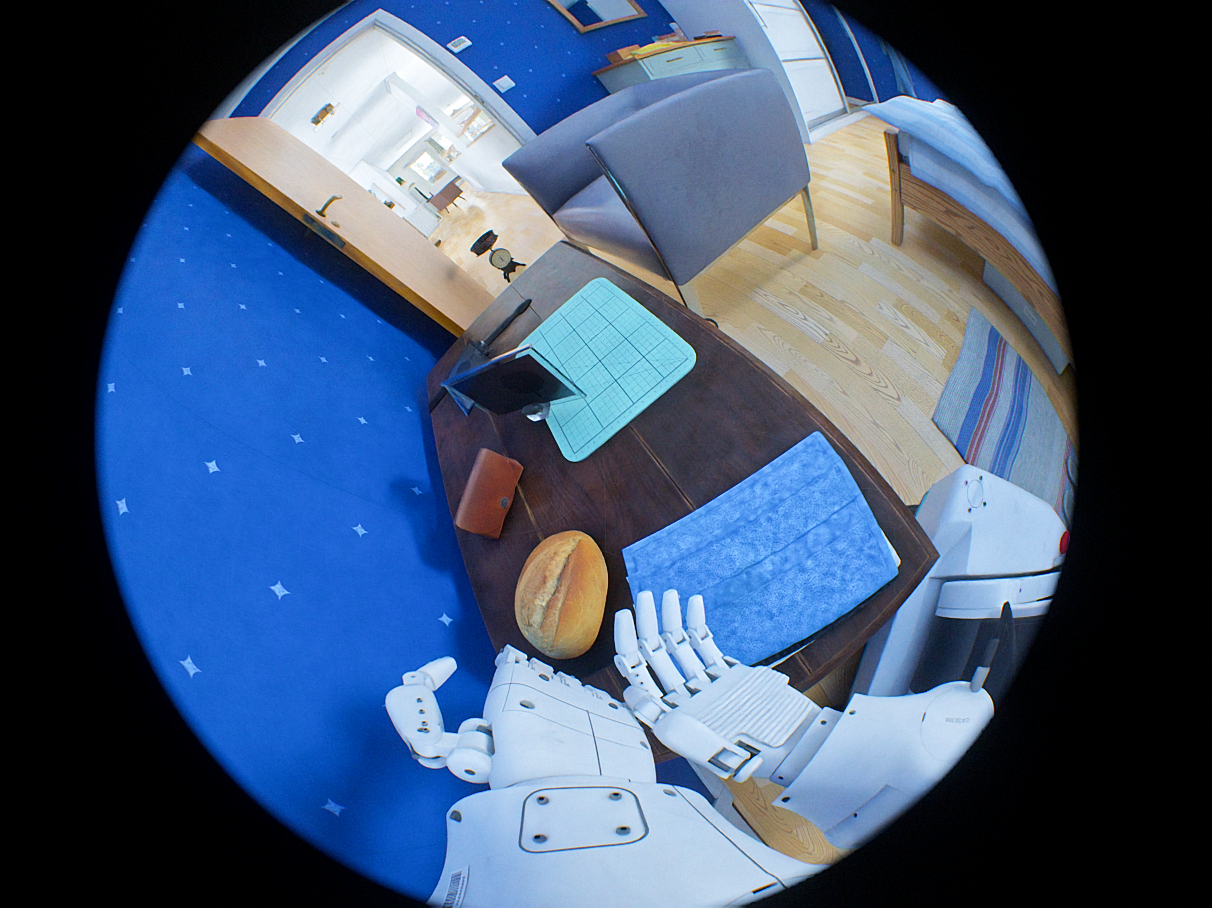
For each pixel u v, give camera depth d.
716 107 0.406
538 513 0.440
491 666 0.411
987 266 0.292
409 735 0.067
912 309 0.594
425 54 0.556
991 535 0.148
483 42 0.615
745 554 0.264
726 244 0.694
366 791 0.105
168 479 0.117
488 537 0.450
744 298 0.975
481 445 0.564
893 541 0.197
